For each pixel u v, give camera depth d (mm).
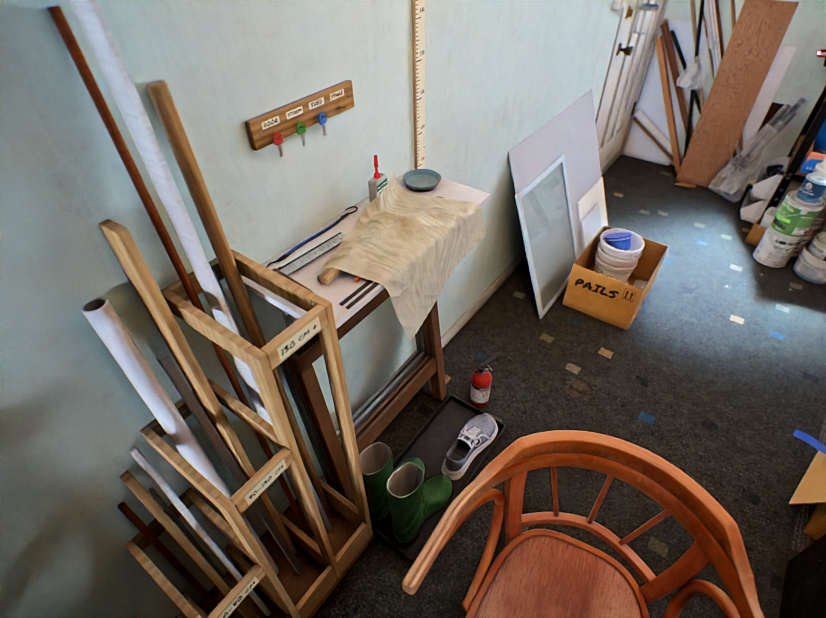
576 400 2028
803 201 2450
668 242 2867
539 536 1192
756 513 1666
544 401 2027
